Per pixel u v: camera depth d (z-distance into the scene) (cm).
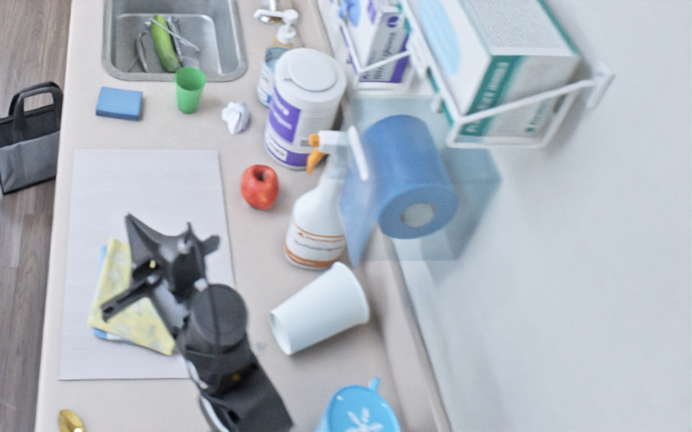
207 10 179.7
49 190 231.0
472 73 62.9
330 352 103.9
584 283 63.0
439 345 91.0
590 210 62.3
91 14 156.9
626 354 57.8
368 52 94.5
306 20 149.8
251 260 114.3
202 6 179.6
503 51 60.2
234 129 133.0
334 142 97.1
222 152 130.2
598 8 61.6
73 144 129.8
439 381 91.0
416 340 95.2
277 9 149.9
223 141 132.2
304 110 118.0
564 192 66.0
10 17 292.7
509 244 75.1
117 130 132.8
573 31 64.9
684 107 52.1
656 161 54.8
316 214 105.5
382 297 105.7
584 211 63.1
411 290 99.8
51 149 228.3
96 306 104.0
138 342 101.4
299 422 96.5
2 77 267.3
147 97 139.4
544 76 61.6
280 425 67.9
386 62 94.4
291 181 126.2
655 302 54.8
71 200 120.5
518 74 61.4
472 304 82.7
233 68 152.7
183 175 125.5
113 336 101.8
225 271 112.2
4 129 221.0
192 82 137.8
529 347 71.3
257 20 158.4
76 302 107.1
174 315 75.6
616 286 59.0
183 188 123.5
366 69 95.2
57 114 225.7
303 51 124.5
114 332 101.8
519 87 62.4
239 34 153.9
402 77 97.7
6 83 265.1
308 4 148.4
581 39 63.8
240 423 67.4
